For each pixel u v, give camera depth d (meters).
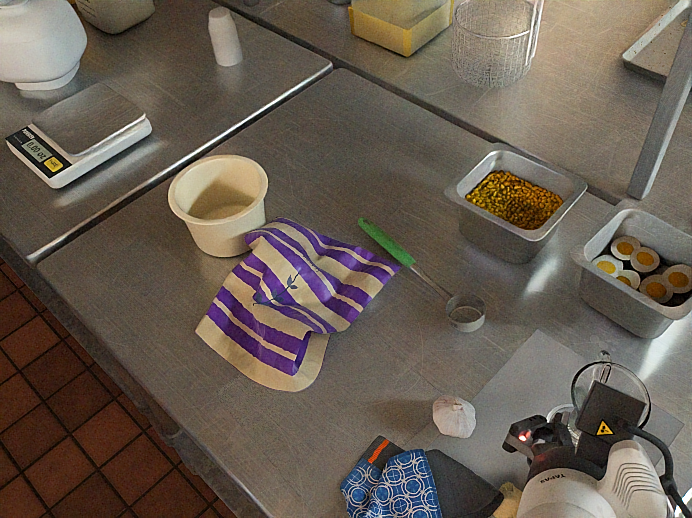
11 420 1.957
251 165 1.106
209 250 1.105
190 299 1.063
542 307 1.007
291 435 0.899
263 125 1.340
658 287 0.953
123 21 1.586
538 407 0.900
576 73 1.381
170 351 1.001
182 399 0.947
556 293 1.022
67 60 1.419
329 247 1.105
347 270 1.074
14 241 1.175
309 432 0.900
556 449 0.562
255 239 1.039
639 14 1.508
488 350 0.964
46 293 1.926
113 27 1.580
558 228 1.107
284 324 0.959
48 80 1.424
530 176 1.086
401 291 1.045
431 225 1.131
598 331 0.972
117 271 1.113
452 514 0.812
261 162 1.267
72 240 1.195
